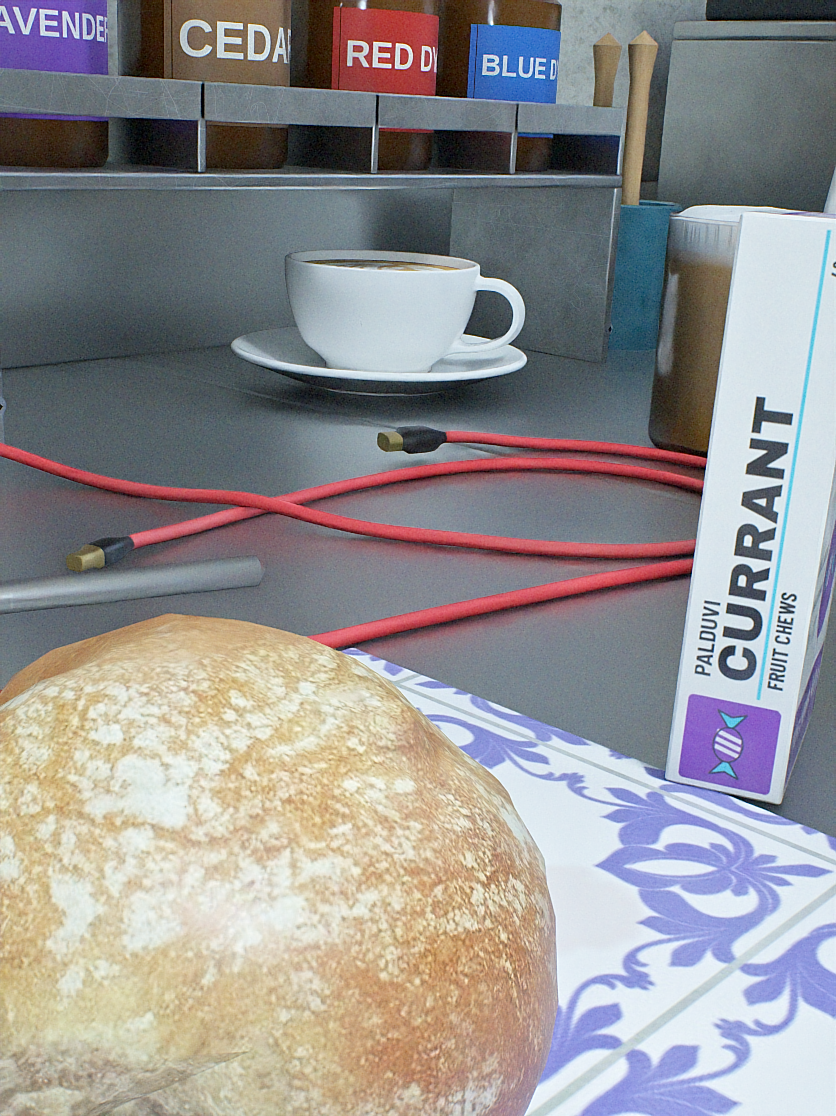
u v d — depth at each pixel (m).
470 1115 0.167
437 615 0.385
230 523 0.471
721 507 0.280
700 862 0.266
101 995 0.154
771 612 0.281
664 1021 0.218
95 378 0.700
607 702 0.342
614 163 0.786
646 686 0.353
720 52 0.954
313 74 0.678
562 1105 0.198
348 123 0.630
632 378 0.776
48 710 0.172
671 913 0.248
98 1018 0.153
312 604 0.399
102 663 0.179
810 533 0.274
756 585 0.281
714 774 0.293
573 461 0.562
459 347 0.706
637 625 0.395
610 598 0.417
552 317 0.833
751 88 0.944
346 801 0.168
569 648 0.376
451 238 0.874
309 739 0.173
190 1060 0.156
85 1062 0.153
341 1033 0.158
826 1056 0.212
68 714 0.171
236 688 0.177
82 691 0.174
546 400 0.704
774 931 0.244
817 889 0.258
